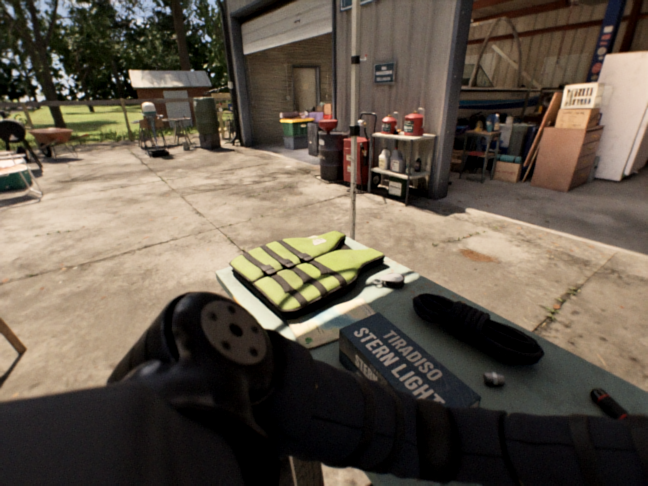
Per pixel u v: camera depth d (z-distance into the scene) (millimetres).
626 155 4536
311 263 1014
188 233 3404
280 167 6289
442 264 2657
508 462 344
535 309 2088
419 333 788
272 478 205
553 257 2713
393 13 4035
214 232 3409
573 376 661
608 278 2401
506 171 4871
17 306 2286
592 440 306
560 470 312
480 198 4212
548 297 2203
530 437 338
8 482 109
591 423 319
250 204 4238
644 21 8679
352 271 975
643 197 4068
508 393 627
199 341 218
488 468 348
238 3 7185
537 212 3689
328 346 757
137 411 134
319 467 969
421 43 3830
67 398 139
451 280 2431
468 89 7147
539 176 4560
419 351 614
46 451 118
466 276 2477
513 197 4214
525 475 331
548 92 10599
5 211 4254
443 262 2687
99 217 3942
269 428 251
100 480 108
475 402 515
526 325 1951
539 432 336
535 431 339
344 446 297
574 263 2614
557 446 318
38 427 127
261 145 9040
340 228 3414
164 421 145
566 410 593
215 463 154
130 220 3815
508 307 2114
